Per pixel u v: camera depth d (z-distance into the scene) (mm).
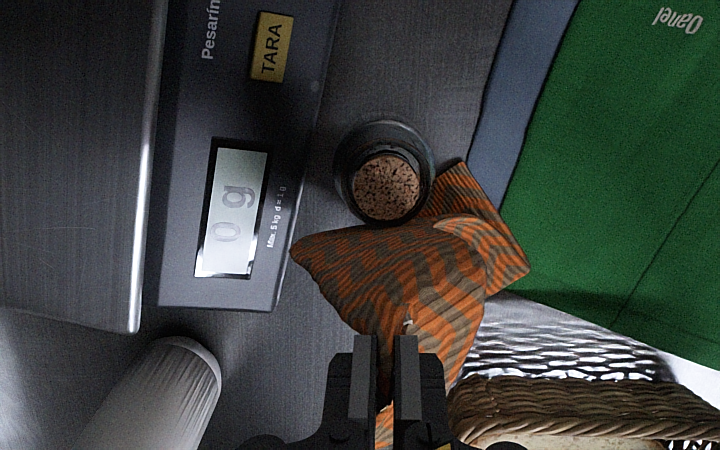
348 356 163
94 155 278
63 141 277
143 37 237
